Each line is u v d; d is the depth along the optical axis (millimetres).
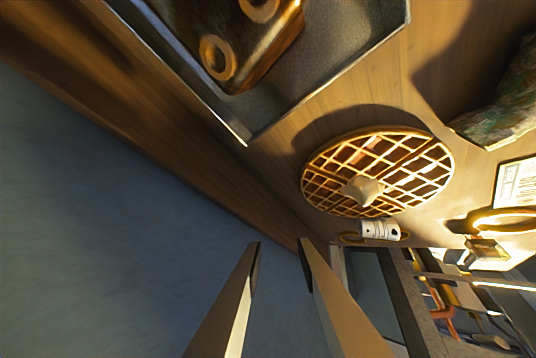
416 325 272
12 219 65
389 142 117
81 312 72
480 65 78
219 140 179
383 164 135
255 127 149
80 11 99
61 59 84
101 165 96
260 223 192
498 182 127
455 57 79
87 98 89
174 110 139
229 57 68
